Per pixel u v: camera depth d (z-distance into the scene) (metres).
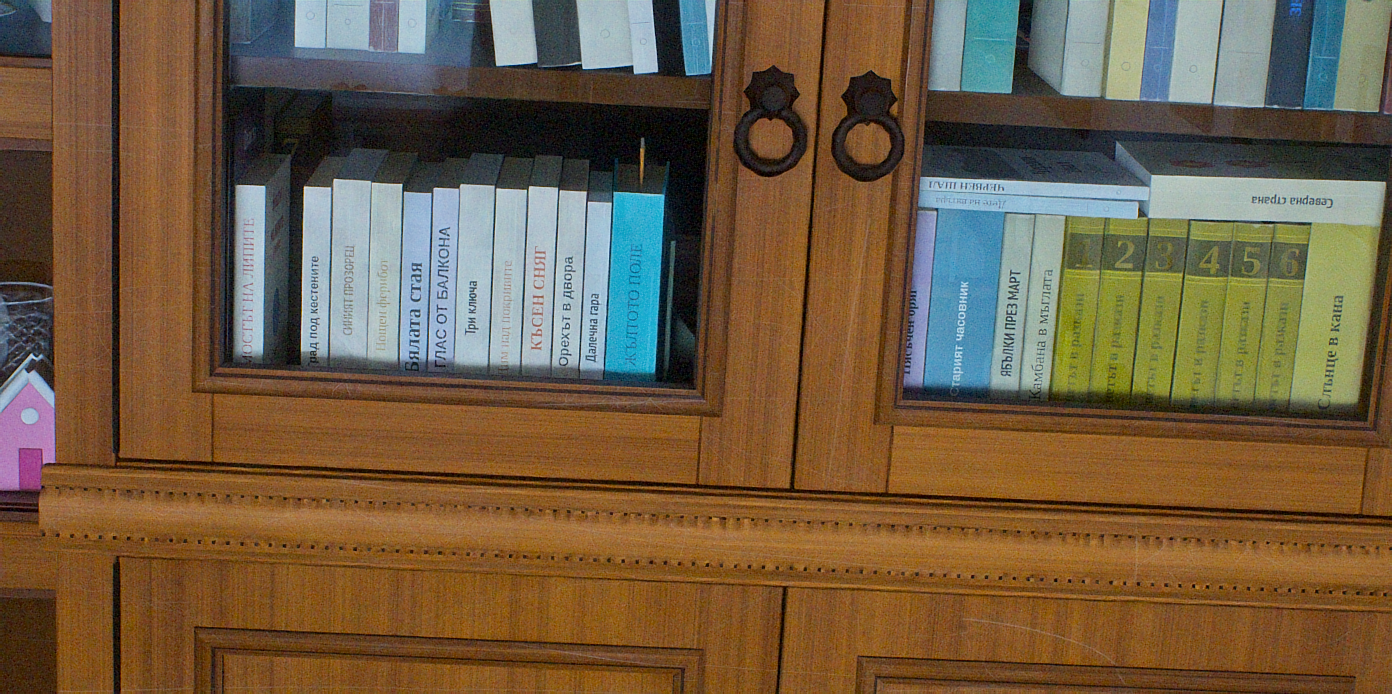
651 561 1.473
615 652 1.493
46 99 1.542
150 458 1.460
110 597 1.480
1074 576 1.479
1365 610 1.497
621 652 1.493
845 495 1.478
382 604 1.487
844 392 1.461
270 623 1.488
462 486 1.460
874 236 1.438
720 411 1.458
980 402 1.465
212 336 1.438
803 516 1.465
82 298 1.433
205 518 1.451
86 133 1.408
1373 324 1.468
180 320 1.439
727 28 1.399
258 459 1.462
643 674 1.504
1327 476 1.484
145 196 1.419
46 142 1.555
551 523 1.459
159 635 1.488
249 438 1.459
